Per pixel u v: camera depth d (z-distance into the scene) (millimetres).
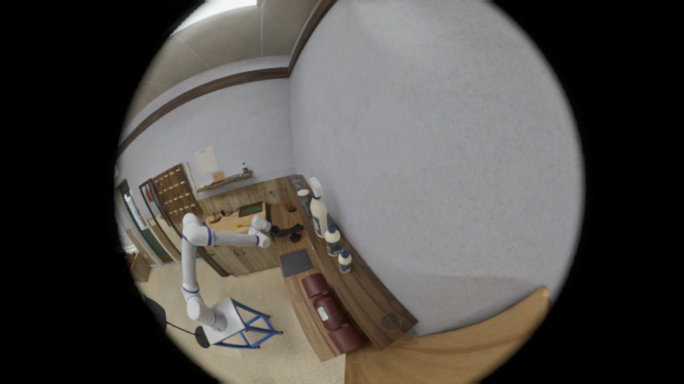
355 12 140
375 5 93
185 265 280
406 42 117
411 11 65
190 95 455
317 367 425
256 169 1359
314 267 930
